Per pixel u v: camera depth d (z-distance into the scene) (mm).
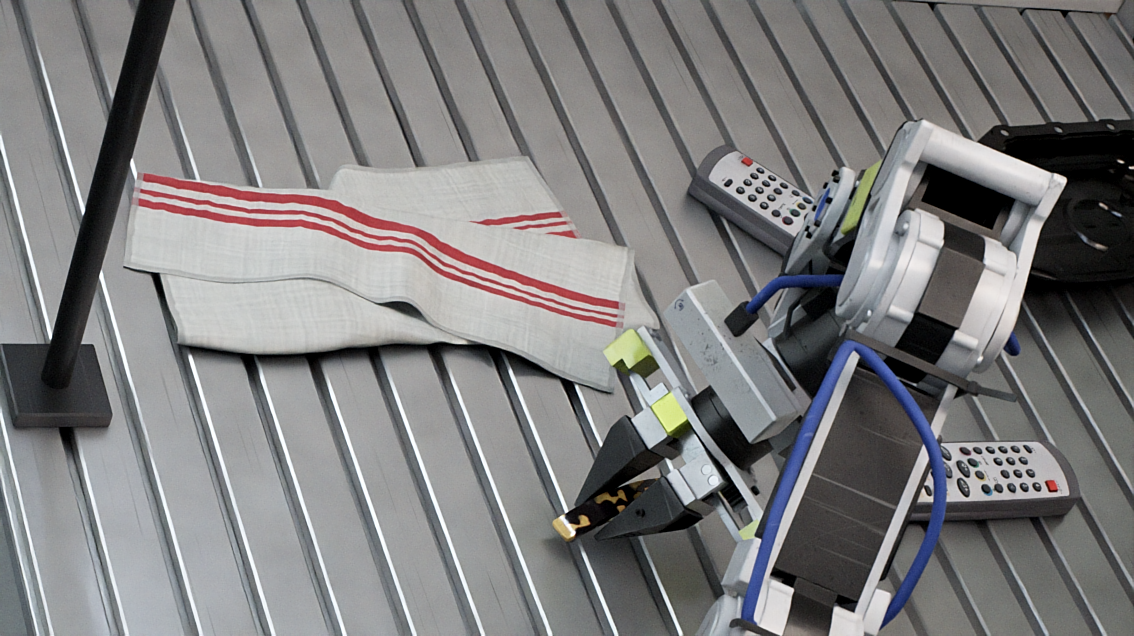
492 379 1552
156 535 1399
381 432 1497
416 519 1458
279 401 1492
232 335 1502
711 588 1499
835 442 1196
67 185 1588
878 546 1194
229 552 1404
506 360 1568
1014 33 1966
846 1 1937
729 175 1714
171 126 1652
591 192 1699
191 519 1413
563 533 1463
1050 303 1749
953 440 1626
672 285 1656
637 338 1464
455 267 1606
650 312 1622
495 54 1774
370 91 1710
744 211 1702
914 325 1175
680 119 1780
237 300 1528
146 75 1257
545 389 1559
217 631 1364
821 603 1188
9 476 1411
